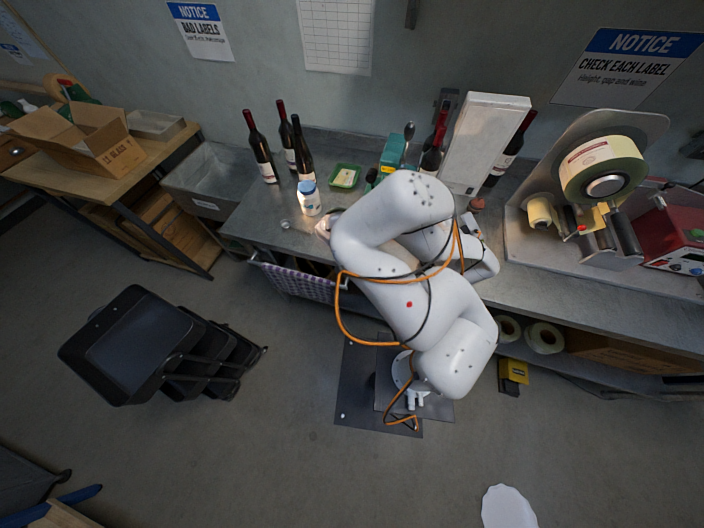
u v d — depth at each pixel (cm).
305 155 88.6
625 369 113.5
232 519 110.6
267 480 117.7
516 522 107.3
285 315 163.9
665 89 70.1
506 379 134.7
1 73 147.9
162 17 94.5
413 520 108.9
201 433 128.8
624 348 98.9
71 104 109.7
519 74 76.9
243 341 144.4
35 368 149.1
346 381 139.6
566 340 121.2
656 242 71.3
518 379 128.5
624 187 58.7
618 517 107.8
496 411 130.8
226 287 176.9
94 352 88.3
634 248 68.2
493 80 80.2
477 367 35.7
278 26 85.4
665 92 70.6
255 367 146.2
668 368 99.5
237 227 90.9
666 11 58.8
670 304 70.1
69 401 138.7
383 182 30.1
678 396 101.6
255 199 99.1
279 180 105.4
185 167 126.8
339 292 139.9
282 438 126.7
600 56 68.3
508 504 110.5
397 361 64.0
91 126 111.0
